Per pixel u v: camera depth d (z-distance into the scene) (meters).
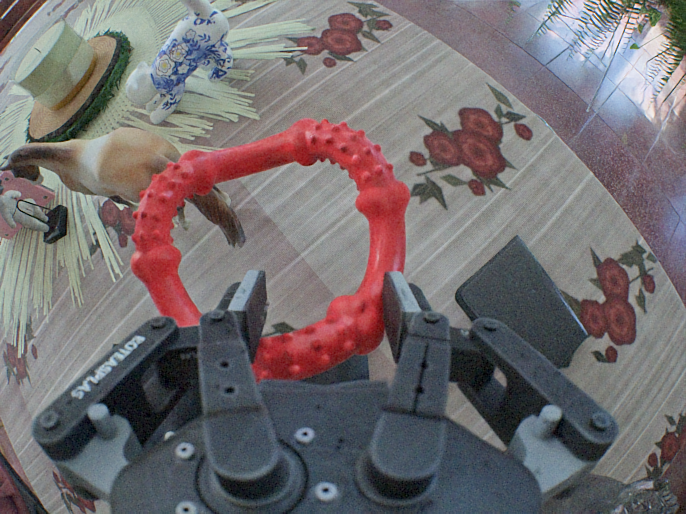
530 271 0.245
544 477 0.051
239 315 0.107
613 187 0.985
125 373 0.069
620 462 0.202
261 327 0.131
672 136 0.979
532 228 0.265
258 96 0.330
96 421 0.054
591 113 1.056
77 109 0.342
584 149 1.030
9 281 0.338
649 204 0.947
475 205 0.276
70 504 0.257
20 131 0.415
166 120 0.341
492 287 0.246
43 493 0.261
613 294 0.241
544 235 0.262
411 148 0.294
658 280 0.230
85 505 0.256
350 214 0.288
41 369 0.301
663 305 0.225
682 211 0.913
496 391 0.095
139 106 0.357
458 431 0.060
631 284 0.238
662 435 0.195
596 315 0.240
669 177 0.949
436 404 0.061
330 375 0.253
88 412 0.055
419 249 0.275
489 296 0.244
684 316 0.215
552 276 0.254
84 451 0.051
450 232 0.274
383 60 0.320
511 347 0.086
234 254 0.294
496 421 0.083
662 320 0.223
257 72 0.338
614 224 0.250
